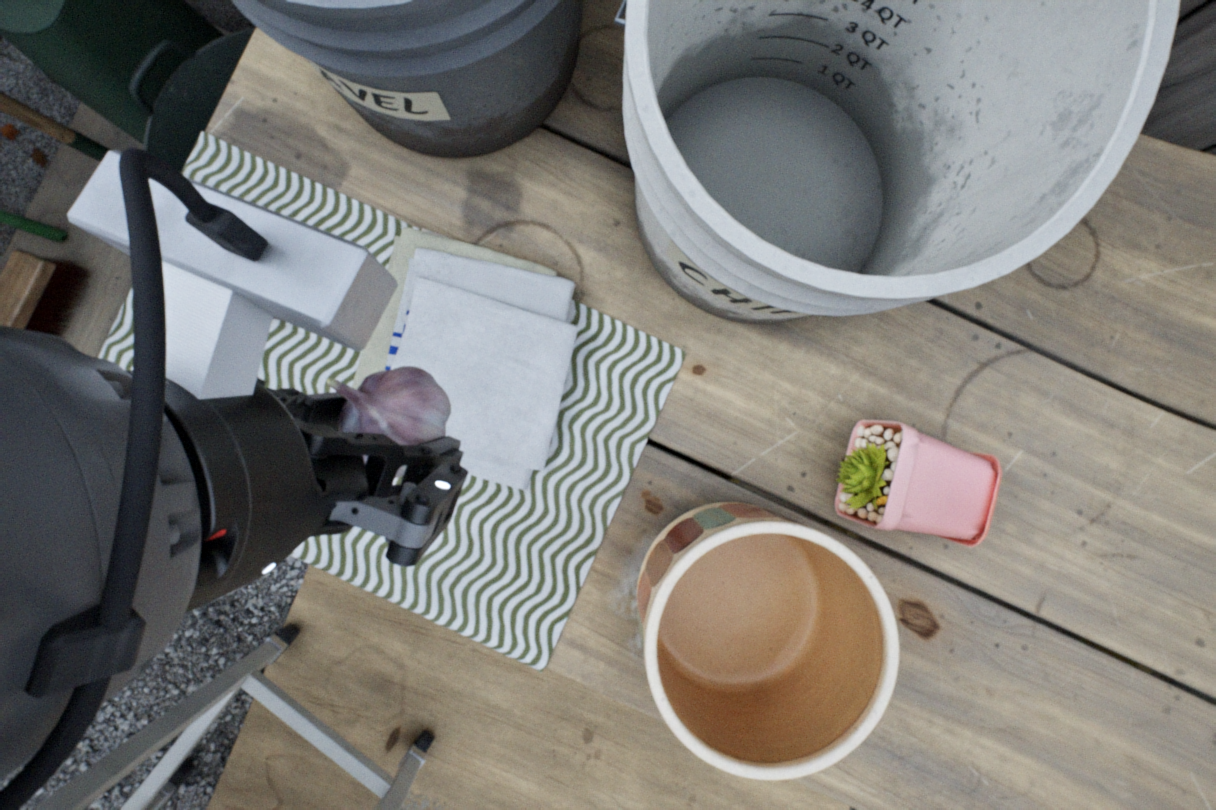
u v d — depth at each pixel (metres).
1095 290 0.548
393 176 0.548
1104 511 0.541
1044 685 0.536
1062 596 0.539
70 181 1.335
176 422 0.174
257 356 0.201
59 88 1.363
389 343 0.534
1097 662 0.537
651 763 1.312
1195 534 0.541
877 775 0.533
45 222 1.331
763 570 0.519
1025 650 0.537
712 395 0.543
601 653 0.535
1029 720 0.535
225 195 0.184
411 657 1.318
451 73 0.400
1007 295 0.547
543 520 0.538
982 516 0.475
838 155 0.545
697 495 0.540
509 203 0.548
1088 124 0.328
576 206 0.548
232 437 0.187
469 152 0.534
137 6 1.052
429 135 0.495
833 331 0.545
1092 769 0.534
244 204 0.182
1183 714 0.536
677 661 0.515
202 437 0.177
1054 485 0.542
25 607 0.113
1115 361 0.546
